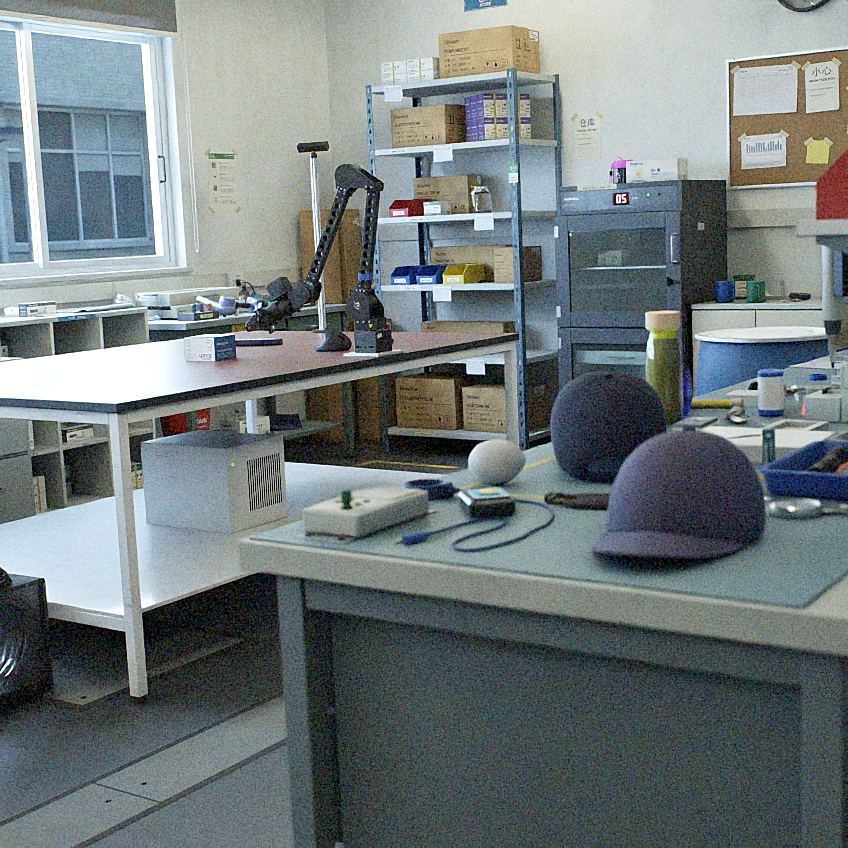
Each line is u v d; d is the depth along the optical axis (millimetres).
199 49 6648
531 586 1405
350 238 7355
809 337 4238
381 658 1624
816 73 5946
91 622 3409
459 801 1587
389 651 1616
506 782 1545
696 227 5968
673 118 6367
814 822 1284
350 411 6838
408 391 6951
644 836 1451
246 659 3675
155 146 6537
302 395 7412
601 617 1362
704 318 5875
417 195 7023
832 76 5910
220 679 3519
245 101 6936
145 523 4399
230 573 3698
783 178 6097
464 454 6822
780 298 5973
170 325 5874
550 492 1756
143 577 3696
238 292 6450
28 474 5175
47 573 3788
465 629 1492
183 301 6150
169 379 3726
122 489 3275
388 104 7273
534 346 6967
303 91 7310
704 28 6221
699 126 6300
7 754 3064
